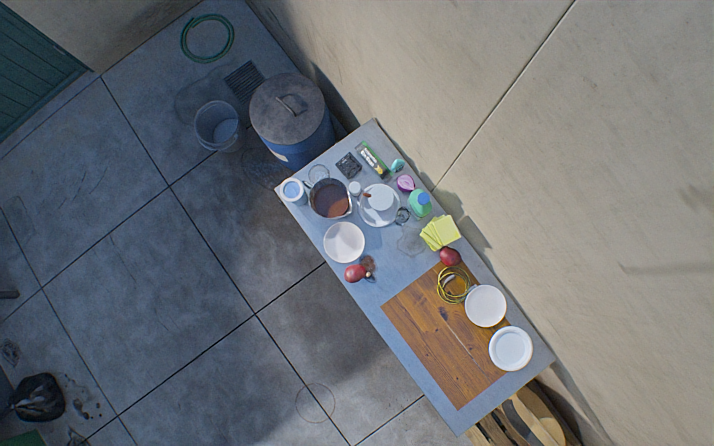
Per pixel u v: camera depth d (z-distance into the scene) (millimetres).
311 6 1448
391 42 1044
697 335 660
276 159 2574
